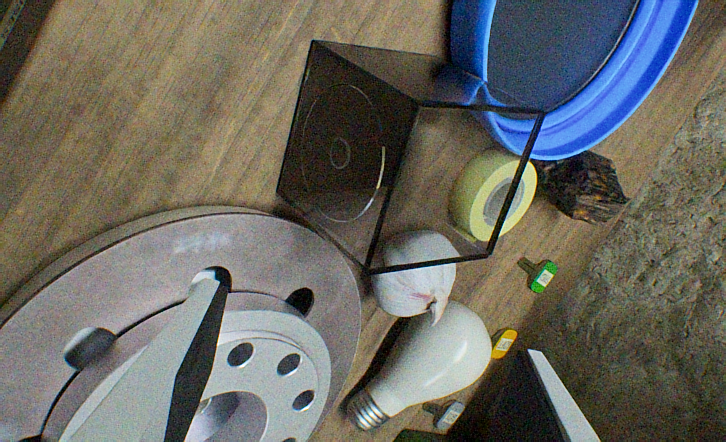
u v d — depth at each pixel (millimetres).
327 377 355
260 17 282
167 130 282
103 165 272
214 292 127
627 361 529
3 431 276
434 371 414
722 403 481
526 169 415
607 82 435
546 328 579
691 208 531
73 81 250
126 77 261
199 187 304
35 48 238
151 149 282
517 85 396
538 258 514
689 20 416
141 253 277
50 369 274
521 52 383
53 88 247
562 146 416
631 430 514
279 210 339
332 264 349
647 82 430
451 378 415
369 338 435
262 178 323
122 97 264
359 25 314
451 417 544
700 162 536
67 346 295
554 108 429
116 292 277
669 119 533
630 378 525
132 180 283
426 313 428
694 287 514
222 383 302
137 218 293
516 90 398
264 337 304
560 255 533
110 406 89
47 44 239
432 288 375
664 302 524
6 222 260
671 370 508
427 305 381
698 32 496
